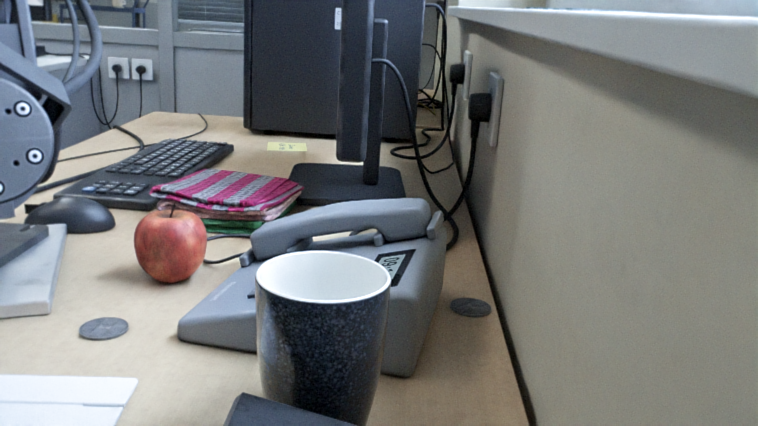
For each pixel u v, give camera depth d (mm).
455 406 511
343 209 667
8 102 330
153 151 1180
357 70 783
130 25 8685
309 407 406
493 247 832
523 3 1703
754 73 188
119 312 627
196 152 1187
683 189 291
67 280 689
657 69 264
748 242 235
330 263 460
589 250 424
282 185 931
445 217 907
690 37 233
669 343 294
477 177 1050
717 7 748
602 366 383
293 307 386
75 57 440
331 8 1377
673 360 289
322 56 1404
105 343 571
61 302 640
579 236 449
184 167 1081
